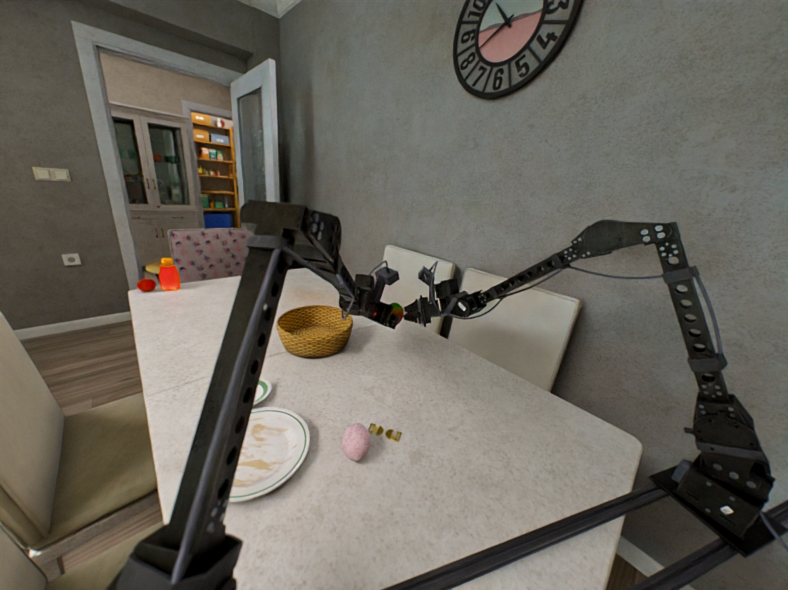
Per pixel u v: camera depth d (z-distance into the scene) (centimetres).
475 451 62.2
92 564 61.6
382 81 166.5
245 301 28.9
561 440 67.2
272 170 212.5
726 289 82.2
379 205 185.0
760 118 73.4
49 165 195.6
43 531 65.4
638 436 102.9
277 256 29.1
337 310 107.1
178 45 220.8
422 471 56.6
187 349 88.3
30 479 65.9
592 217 102.8
